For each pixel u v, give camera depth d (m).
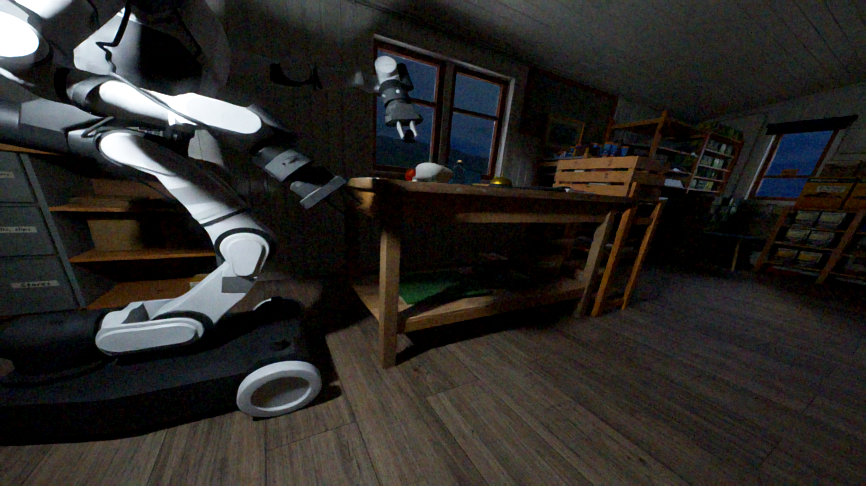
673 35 2.038
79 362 0.749
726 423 0.909
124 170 1.404
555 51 2.210
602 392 1.016
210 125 0.488
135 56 0.581
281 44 1.530
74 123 0.606
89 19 0.447
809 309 2.012
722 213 3.232
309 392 0.843
